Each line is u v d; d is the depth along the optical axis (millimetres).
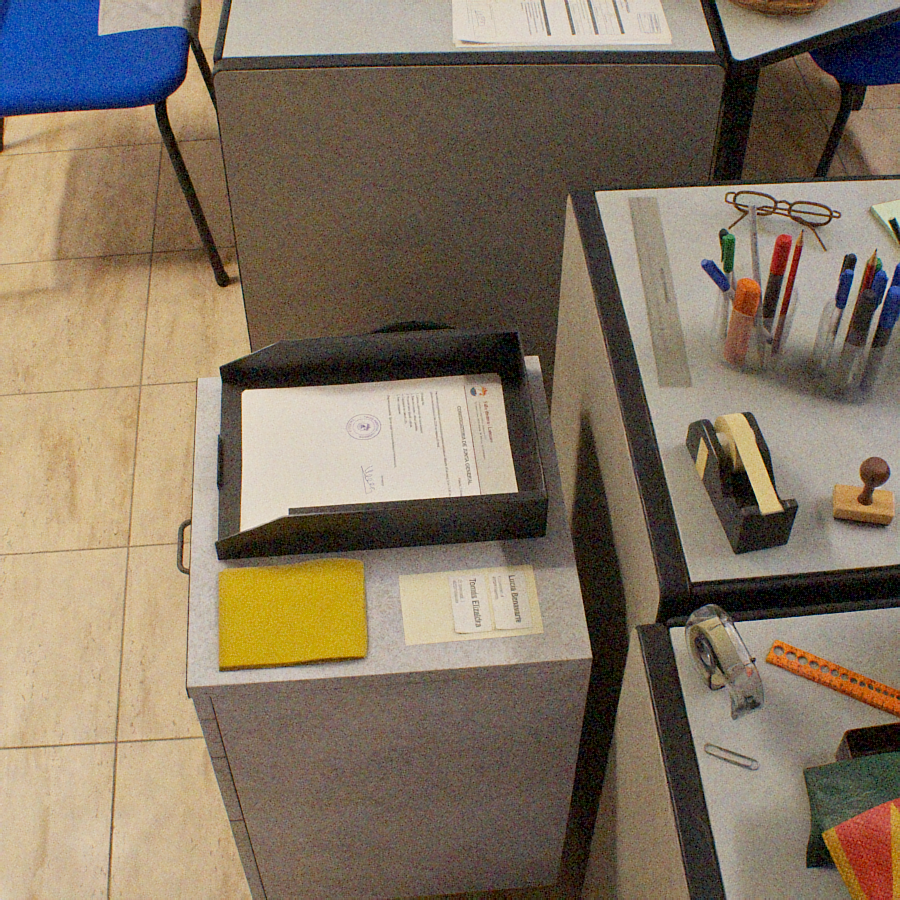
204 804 1938
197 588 1426
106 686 2063
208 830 1912
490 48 1853
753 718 1189
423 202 2009
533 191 1997
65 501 2295
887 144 2928
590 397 1605
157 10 2461
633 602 1417
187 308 2594
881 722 1184
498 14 1906
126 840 1900
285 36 1876
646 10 1915
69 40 2410
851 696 1200
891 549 1306
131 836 1904
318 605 1400
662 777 1164
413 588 1426
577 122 1905
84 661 2092
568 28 1883
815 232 1578
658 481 1362
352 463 1523
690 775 1154
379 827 1622
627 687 1311
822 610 1263
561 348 1813
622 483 1436
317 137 1915
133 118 2990
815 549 1307
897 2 1946
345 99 1868
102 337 2546
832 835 1049
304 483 1505
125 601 2164
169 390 2458
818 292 1538
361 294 2145
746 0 1893
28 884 1854
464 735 1468
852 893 1033
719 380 1450
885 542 1311
